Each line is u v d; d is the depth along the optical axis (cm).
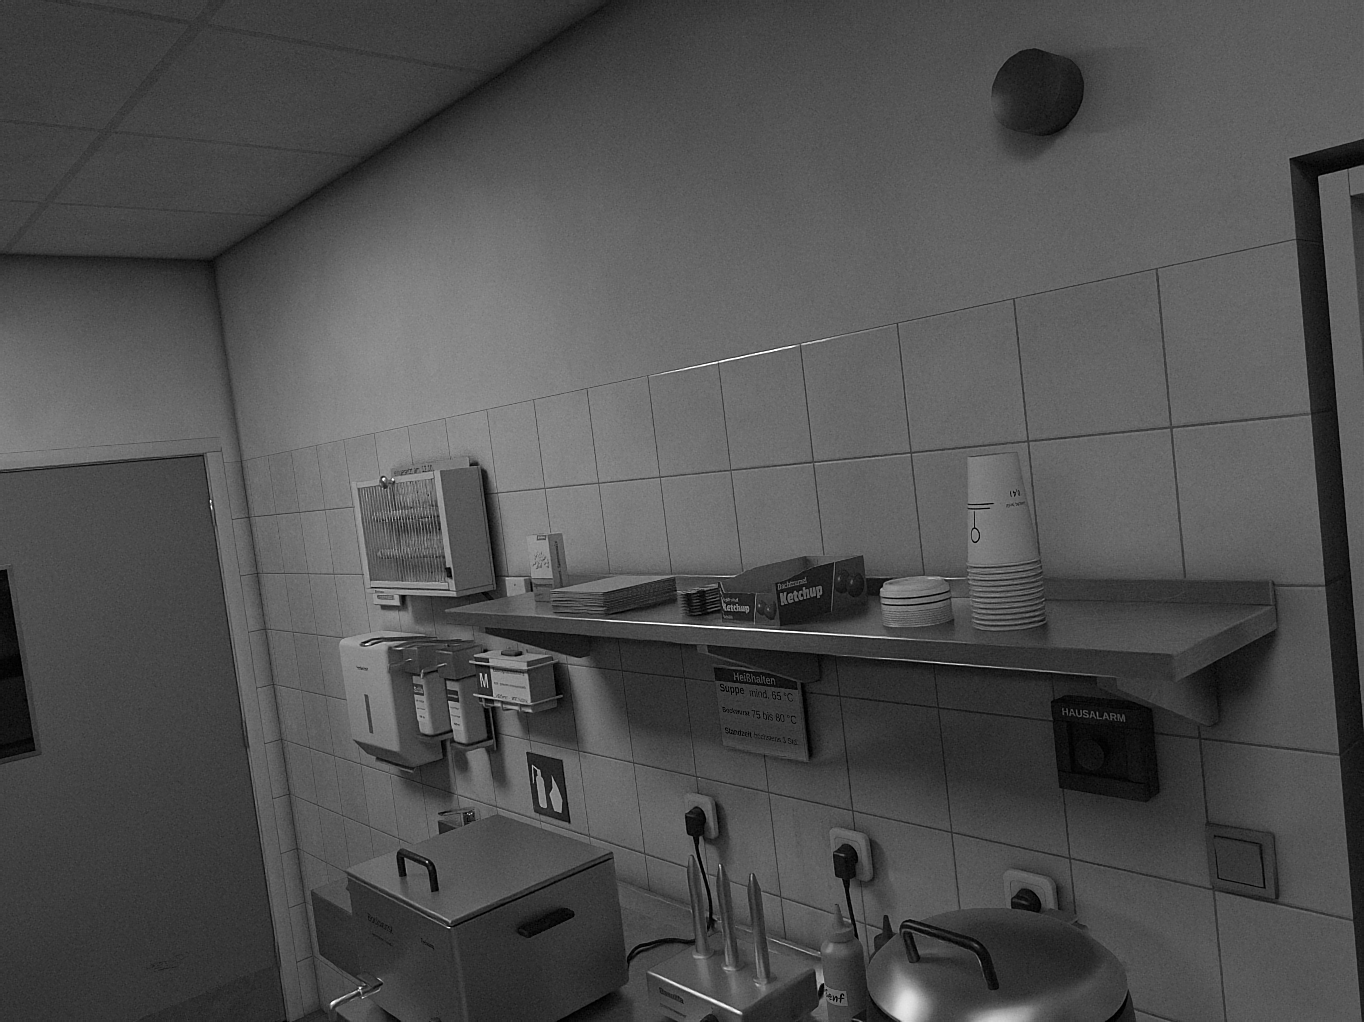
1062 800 152.7
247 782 374.6
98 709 344.4
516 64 226.3
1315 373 124.1
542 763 253.8
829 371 174.1
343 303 300.8
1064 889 154.3
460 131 245.4
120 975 346.0
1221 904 137.6
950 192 153.4
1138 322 135.8
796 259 176.2
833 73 165.9
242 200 302.7
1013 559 129.0
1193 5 126.2
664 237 199.2
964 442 157.0
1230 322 127.7
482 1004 174.6
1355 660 129.9
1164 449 135.5
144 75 209.2
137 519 354.0
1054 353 144.8
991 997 114.5
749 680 194.4
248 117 238.6
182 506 363.5
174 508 361.8
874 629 141.1
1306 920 130.1
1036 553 130.8
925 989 118.1
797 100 171.8
